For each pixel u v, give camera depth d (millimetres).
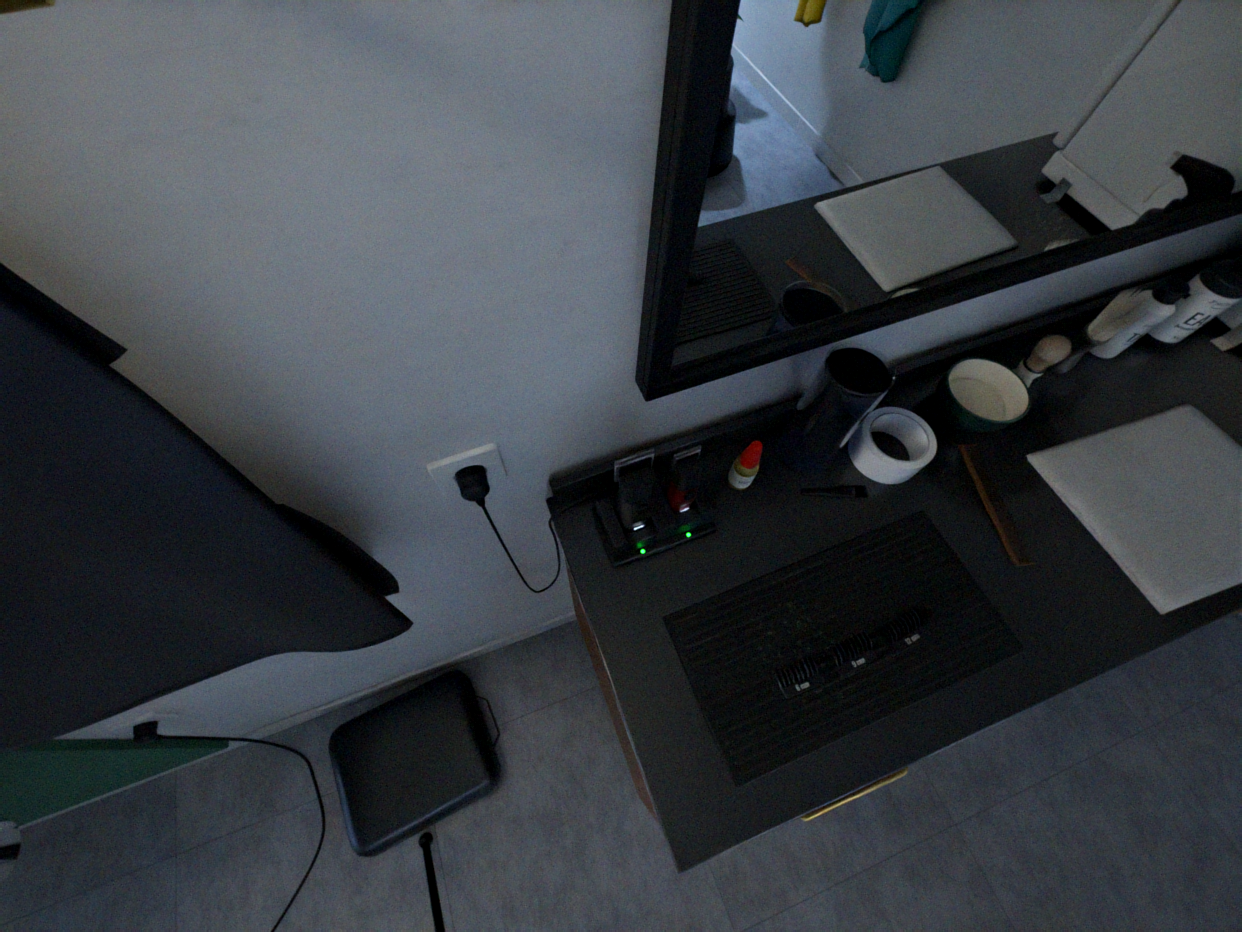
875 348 755
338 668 1149
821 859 1271
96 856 1282
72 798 1202
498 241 386
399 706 1337
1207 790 1331
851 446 776
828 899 1236
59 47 227
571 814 1316
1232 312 864
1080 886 1244
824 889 1244
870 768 597
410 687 1453
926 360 801
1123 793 1330
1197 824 1299
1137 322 796
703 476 768
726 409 751
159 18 231
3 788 971
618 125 344
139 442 304
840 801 700
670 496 669
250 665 943
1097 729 1396
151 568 396
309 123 283
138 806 1329
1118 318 737
